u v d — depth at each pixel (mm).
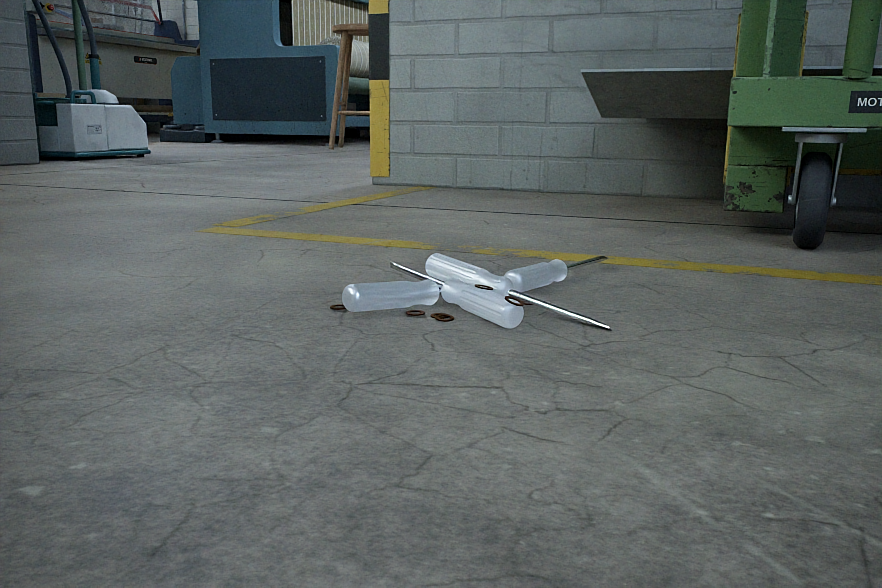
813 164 964
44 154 2834
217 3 4583
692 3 1569
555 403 452
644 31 1614
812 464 375
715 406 450
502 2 1713
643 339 586
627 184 1691
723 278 817
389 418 427
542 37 1696
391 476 358
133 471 360
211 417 426
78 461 370
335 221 1235
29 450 382
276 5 4484
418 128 1850
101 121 2875
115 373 497
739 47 1065
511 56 1730
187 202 1486
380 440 398
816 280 812
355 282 779
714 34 1565
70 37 5580
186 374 496
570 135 1716
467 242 1039
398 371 506
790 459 380
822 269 873
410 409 440
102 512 323
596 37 1653
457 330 606
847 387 484
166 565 285
